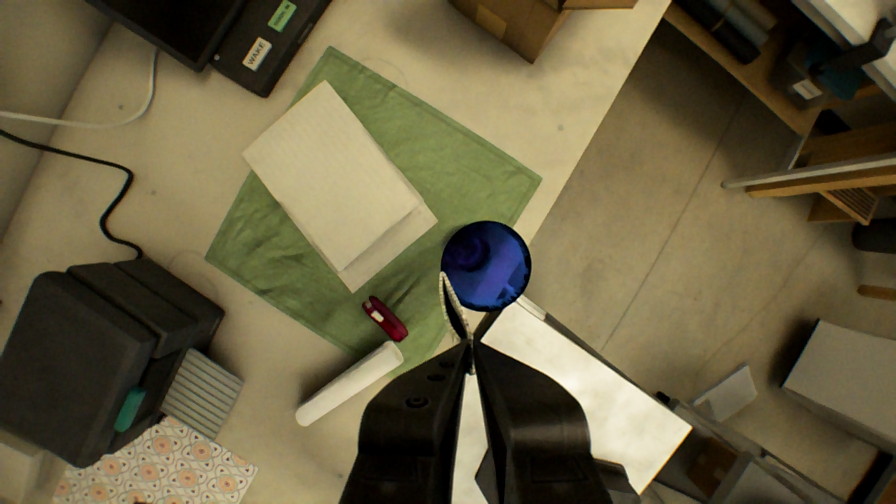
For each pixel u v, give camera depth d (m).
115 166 0.318
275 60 0.336
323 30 0.358
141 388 0.264
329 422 0.389
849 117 1.221
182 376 0.319
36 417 0.242
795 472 1.122
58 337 0.240
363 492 0.050
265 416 0.383
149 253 0.361
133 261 0.329
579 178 1.298
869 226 1.334
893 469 1.419
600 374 0.450
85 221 0.353
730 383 1.384
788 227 1.377
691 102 1.307
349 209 0.354
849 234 1.404
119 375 0.246
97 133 0.348
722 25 0.921
